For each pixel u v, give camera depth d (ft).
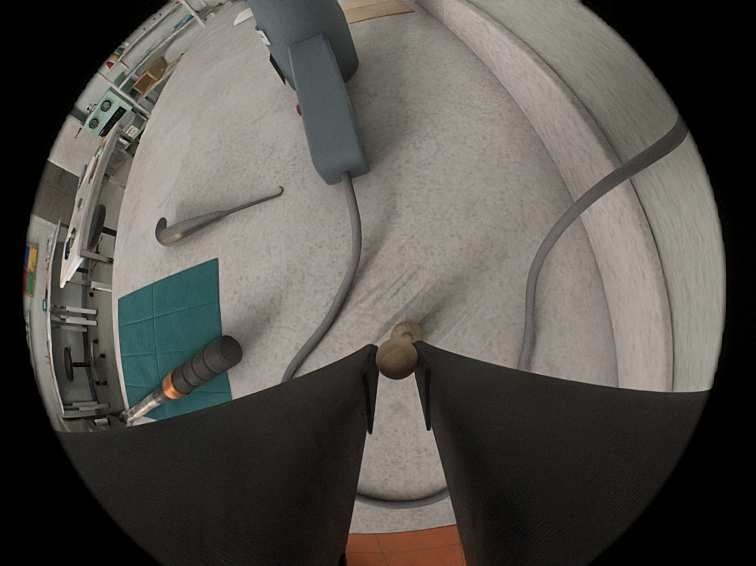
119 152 5.675
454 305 0.562
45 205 3.711
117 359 0.772
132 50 2.259
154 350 0.712
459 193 0.595
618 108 0.273
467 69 0.650
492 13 0.452
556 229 0.397
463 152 0.608
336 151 0.519
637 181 0.321
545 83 0.417
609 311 0.475
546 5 0.221
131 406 0.719
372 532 0.503
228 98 0.844
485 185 0.586
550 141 0.526
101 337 5.010
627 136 0.292
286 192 0.684
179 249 0.745
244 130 0.771
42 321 2.818
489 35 0.496
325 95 0.506
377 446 0.544
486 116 0.612
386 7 0.786
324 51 0.491
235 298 0.667
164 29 2.501
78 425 3.312
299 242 0.652
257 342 0.635
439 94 0.650
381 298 0.593
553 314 0.515
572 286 0.513
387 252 0.606
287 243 0.658
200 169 0.787
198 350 0.668
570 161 0.479
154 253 0.778
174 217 0.778
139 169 0.934
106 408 4.705
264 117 0.762
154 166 0.889
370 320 0.591
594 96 0.328
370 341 0.584
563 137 0.464
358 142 0.513
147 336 0.729
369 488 0.529
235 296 0.668
